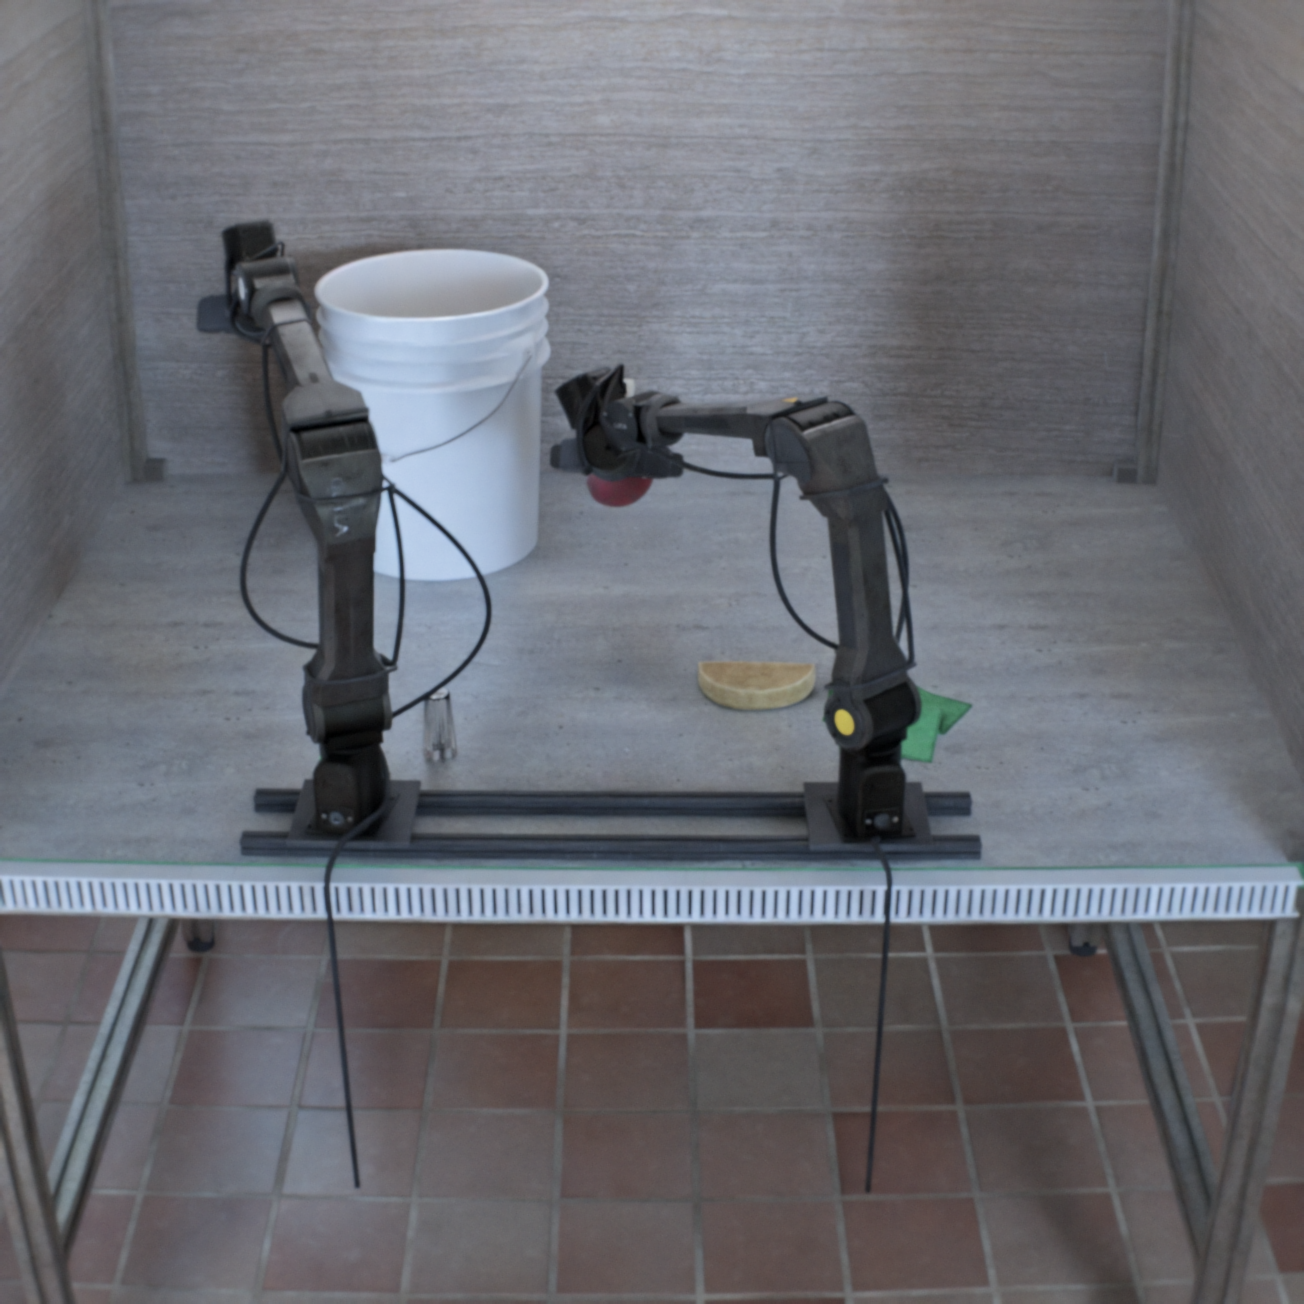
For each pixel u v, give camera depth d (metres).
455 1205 2.955
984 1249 2.869
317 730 2.183
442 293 2.936
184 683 2.584
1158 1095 2.815
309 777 2.387
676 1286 2.811
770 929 3.564
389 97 2.914
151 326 3.068
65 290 2.798
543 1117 3.130
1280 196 2.432
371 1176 3.007
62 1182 2.665
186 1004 3.368
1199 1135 2.732
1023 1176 3.001
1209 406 2.800
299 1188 2.981
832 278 3.028
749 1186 2.992
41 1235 2.494
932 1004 3.373
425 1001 3.385
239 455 3.159
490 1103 3.158
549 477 3.150
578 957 3.496
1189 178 2.880
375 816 2.223
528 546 2.899
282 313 2.178
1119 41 2.863
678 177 2.964
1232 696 2.550
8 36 2.493
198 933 3.494
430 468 2.755
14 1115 2.408
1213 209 2.753
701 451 3.151
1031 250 3.004
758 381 3.100
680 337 3.071
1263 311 2.523
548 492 3.100
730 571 2.862
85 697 2.552
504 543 2.849
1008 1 2.842
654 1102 3.162
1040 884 2.198
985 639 2.685
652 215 2.989
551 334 3.071
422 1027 3.324
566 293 3.043
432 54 2.886
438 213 2.990
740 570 2.865
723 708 2.528
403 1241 2.887
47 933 3.537
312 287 3.041
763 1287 2.808
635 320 3.060
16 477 2.599
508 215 2.991
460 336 2.674
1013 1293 2.787
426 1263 2.848
